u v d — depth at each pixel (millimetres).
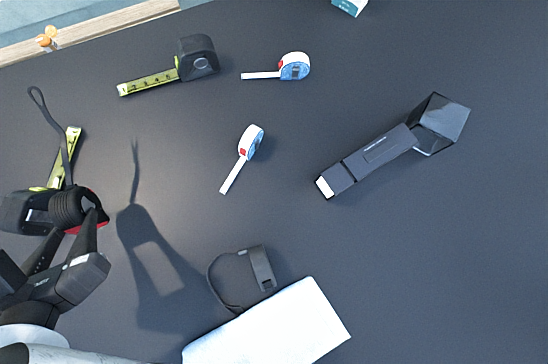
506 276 493
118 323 473
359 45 596
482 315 478
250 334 460
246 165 536
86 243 332
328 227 510
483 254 501
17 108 560
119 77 576
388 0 622
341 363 461
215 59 536
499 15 615
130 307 478
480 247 504
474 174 534
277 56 589
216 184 527
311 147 544
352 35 601
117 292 484
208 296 483
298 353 461
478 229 511
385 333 471
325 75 580
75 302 287
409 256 499
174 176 530
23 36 954
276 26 606
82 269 287
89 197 421
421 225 512
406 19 611
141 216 513
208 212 515
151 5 947
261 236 506
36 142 544
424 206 520
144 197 521
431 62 588
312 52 592
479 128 555
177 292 484
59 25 966
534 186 529
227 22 607
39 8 886
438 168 536
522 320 477
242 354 453
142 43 595
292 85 574
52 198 387
